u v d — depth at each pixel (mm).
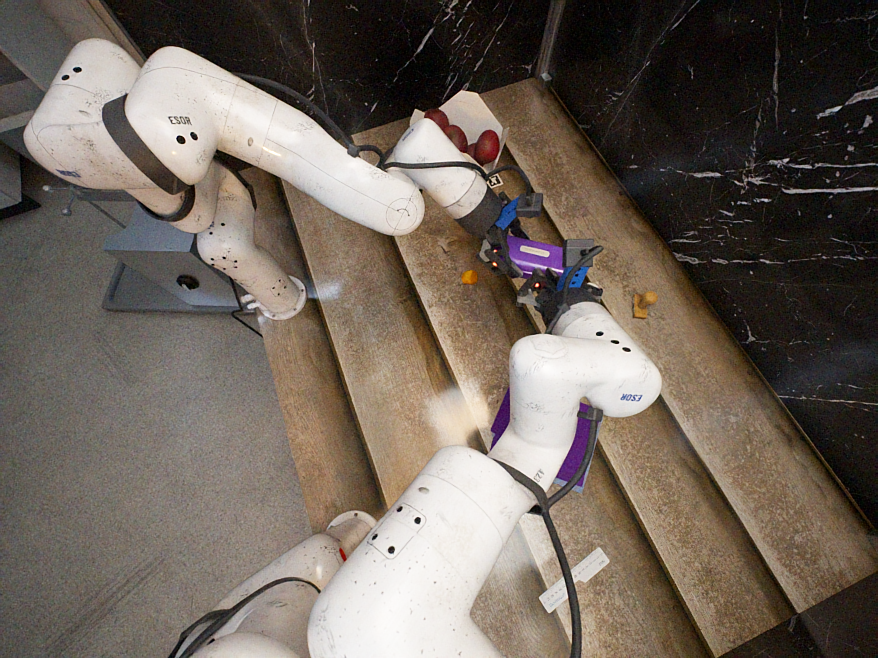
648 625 715
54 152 384
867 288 627
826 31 559
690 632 709
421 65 1056
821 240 664
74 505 1470
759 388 865
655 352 901
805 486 791
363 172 447
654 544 761
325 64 957
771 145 683
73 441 1556
